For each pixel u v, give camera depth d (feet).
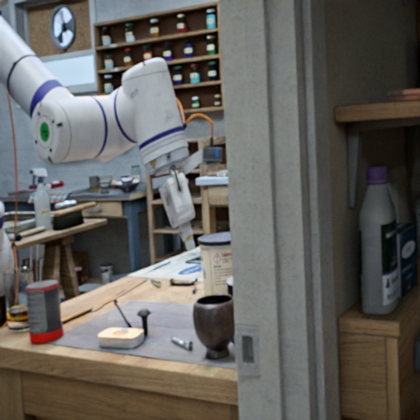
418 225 4.685
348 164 3.721
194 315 4.323
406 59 4.825
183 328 5.024
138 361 4.443
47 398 4.955
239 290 3.386
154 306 5.670
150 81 4.576
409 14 4.900
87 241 20.052
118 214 16.907
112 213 17.000
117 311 5.614
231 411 4.162
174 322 5.173
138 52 18.466
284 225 3.228
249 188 3.303
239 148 3.310
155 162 4.595
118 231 19.430
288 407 3.310
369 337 3.492
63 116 4.393
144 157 4.643
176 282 6.359
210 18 16.923
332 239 3.395
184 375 4.192
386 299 3.520
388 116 3.391
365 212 3.522
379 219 3.483
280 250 3.251
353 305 3.748
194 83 17.255
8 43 4.828
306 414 3.264
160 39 17.643
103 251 19.780
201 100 17.613
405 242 3.856
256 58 3.175
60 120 4.377
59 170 20.340
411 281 3.961
